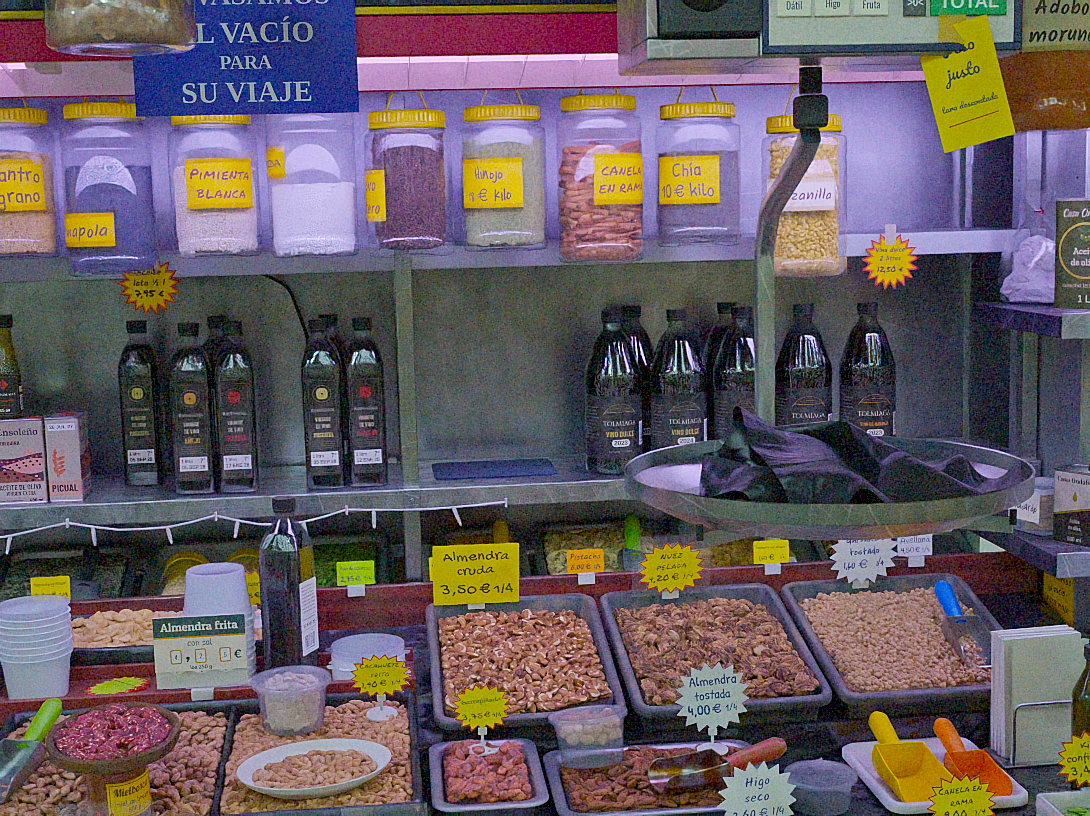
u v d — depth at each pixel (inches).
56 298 113.17
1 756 84.13
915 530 58.15
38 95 85.40
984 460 68.61
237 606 94.34
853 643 98.92
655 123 115.94
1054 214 106.73
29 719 90.25
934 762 87.44
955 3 61.24
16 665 92.59
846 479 59.76
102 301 113.57
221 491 106.21
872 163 118.67
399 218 92.78
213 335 114.82
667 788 82.06
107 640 98.73
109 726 79.35
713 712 89.24
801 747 93.09
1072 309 97.13
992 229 109.68
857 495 62.80
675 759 84.75
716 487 64.72
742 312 108.86
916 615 102.55
